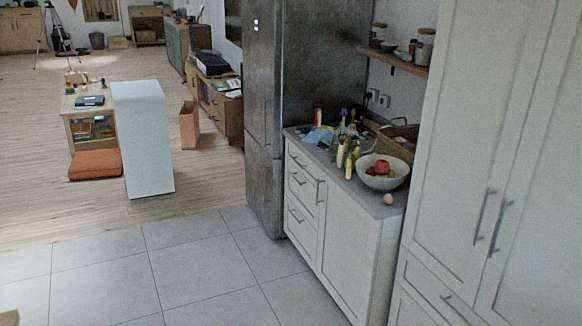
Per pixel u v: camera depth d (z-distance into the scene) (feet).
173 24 22.148
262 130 9.782
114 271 9.478
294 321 8.351
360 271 7.261
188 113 15.929
